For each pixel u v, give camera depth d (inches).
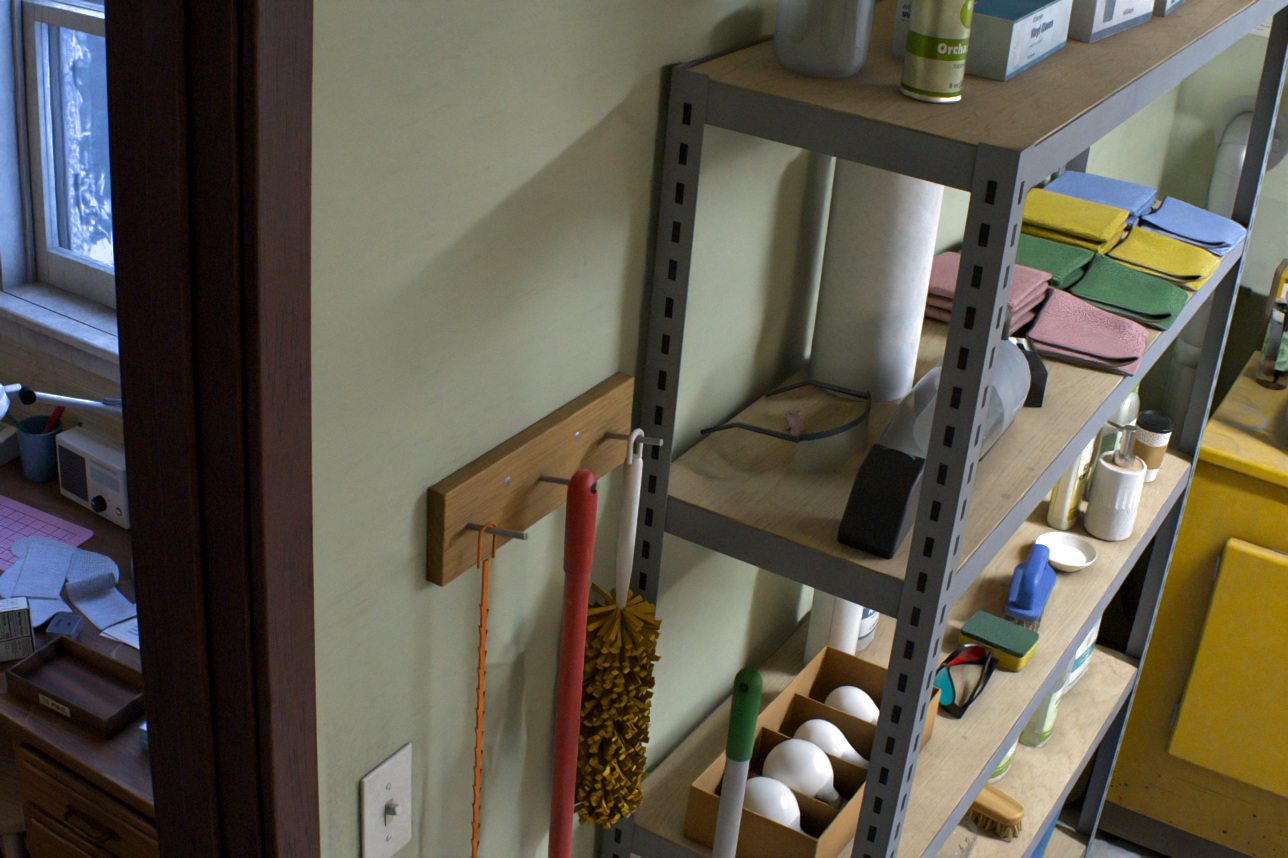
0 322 114.18
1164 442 105.22
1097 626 113.90
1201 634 118.38
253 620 48.25
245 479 46.18
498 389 56.45
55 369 113.19
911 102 58.07
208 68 41.21
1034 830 100.45
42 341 112.16
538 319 57.34
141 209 44.38
